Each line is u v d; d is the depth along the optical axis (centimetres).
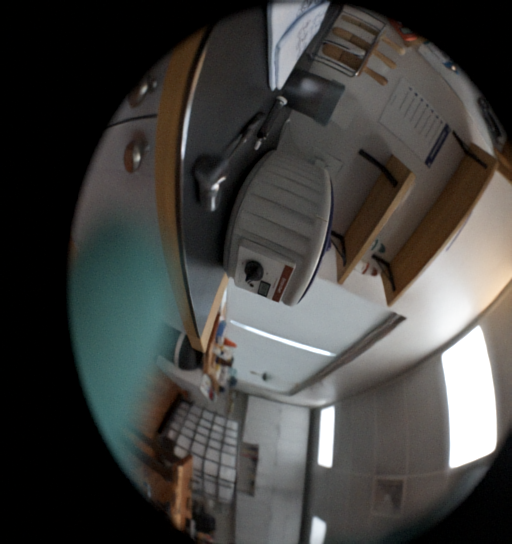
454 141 39.8
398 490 118.7
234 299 138.0
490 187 43.6
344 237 80.5
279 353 198.7
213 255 27.6
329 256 91.1
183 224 13.9
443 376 138.7
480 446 54.0
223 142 15.3
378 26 16.3
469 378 104.2
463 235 68.1
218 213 23.5
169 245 15.4
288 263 29.7
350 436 248.0
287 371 240.0
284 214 28.9
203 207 15.3
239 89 11.6
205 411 220.4
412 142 47.5
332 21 15.7
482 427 63.7
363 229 64.3
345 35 17.2
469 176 40.1
